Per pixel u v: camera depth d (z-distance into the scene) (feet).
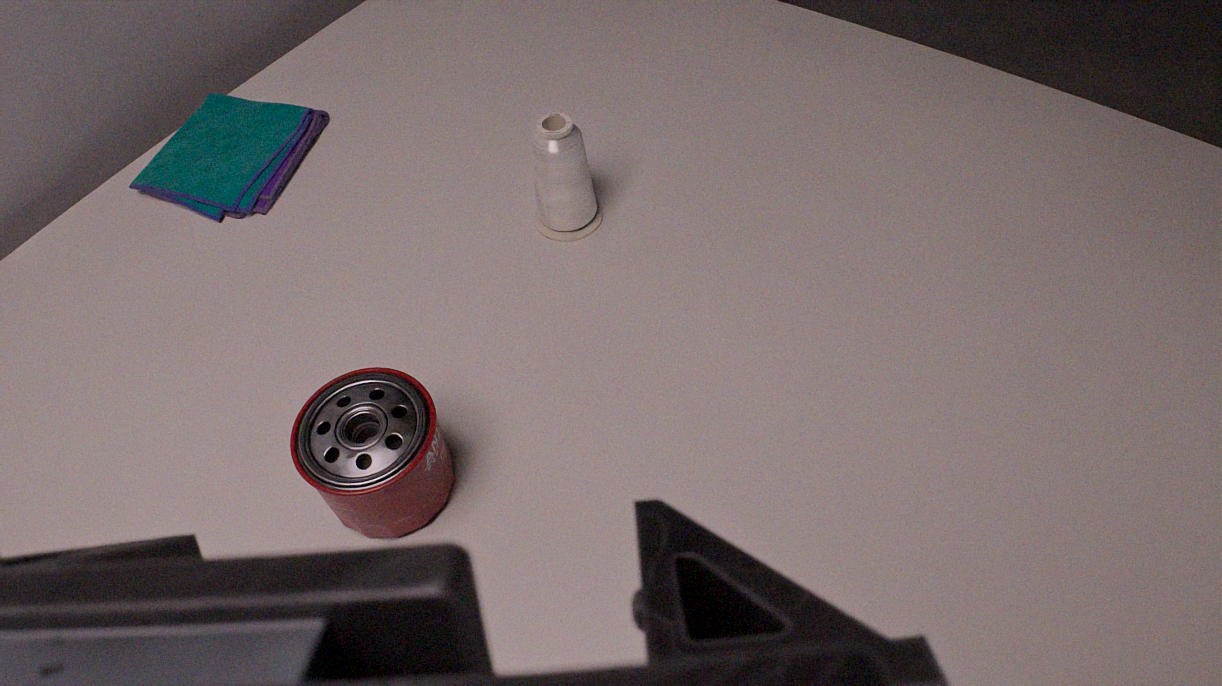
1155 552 1.774
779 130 2.758
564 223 2.454
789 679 0.178
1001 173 2.568
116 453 2.125
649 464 2.011
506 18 3.312
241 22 3.279
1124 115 2.717
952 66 2.933
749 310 2.287
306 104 3.042
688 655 0.299
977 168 2.588
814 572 1.815
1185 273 2.269
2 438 2.178
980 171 2.578
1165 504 1.843
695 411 2.096
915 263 2.355
